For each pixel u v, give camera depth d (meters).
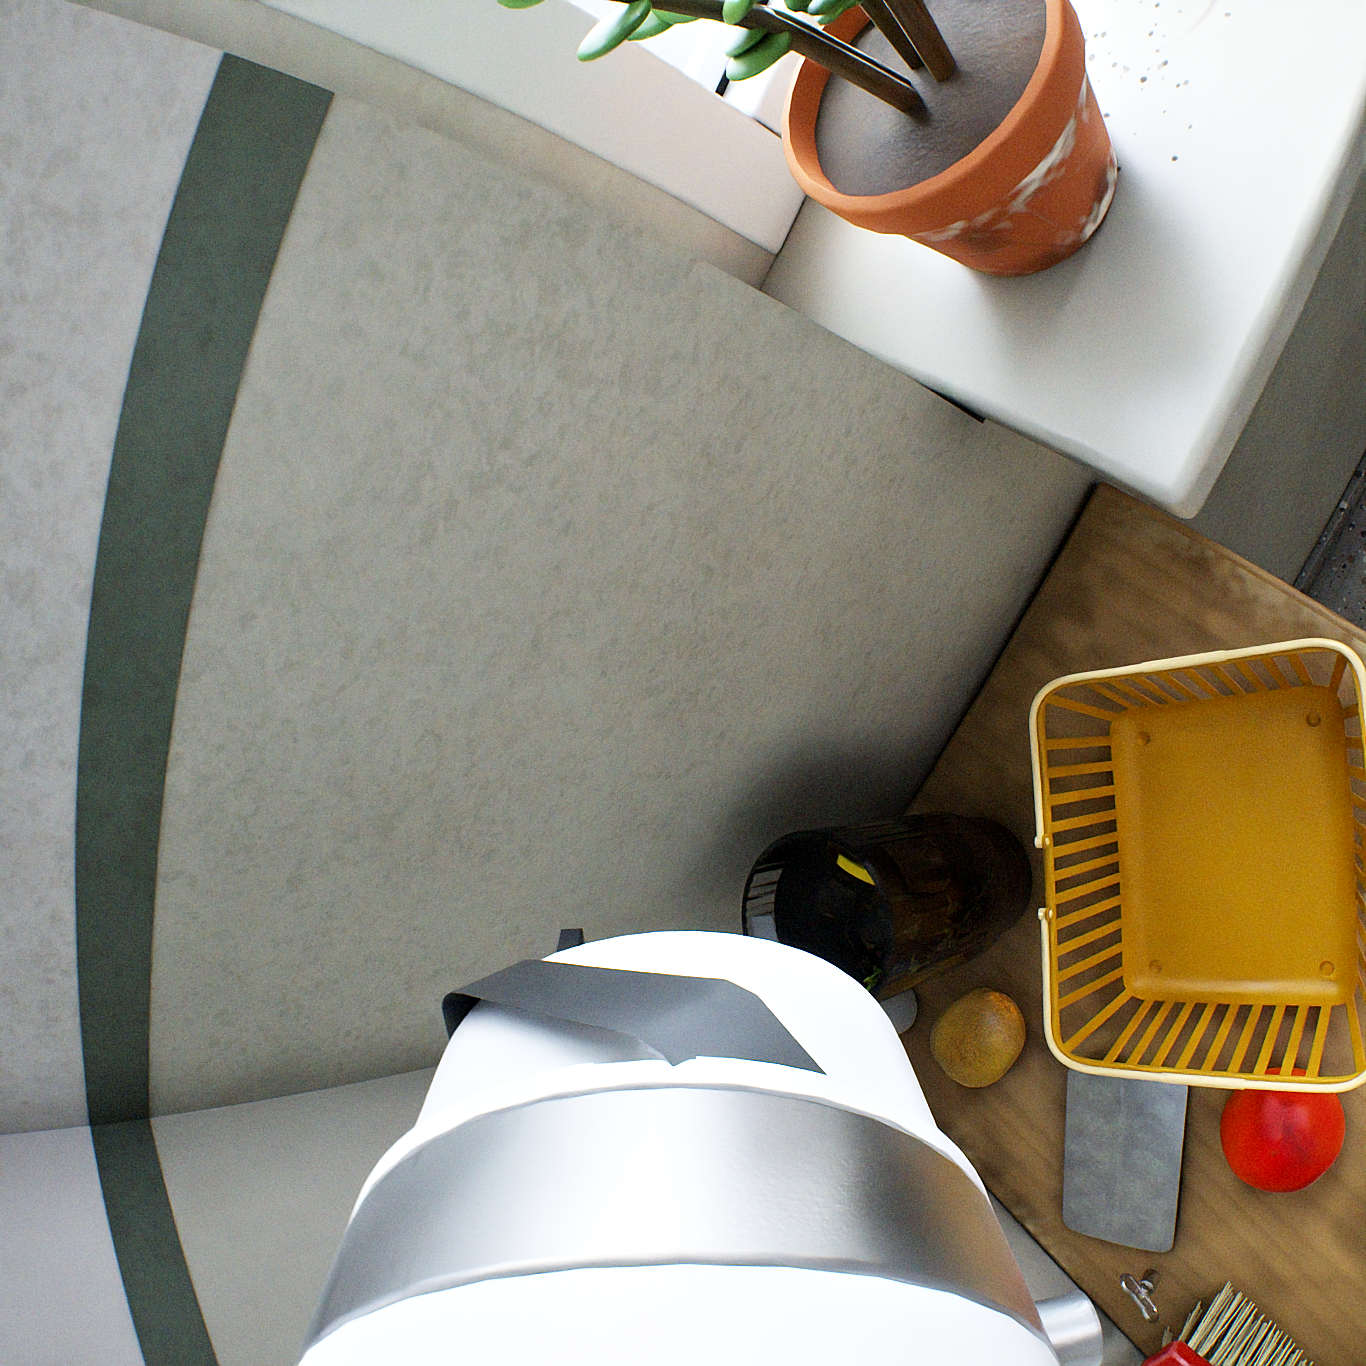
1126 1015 0.365
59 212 0.119
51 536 0.150
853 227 0.338
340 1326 0.052
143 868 0.206
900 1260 0.053
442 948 0.304
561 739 0.280
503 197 0.171
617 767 0.306
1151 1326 0.322
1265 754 0.326
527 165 0.283
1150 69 0.238
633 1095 0.068
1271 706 0.325
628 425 0.227
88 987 0.212
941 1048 0.395
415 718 0.239
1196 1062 0.335
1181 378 0.236
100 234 0.126
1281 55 0.202
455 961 0.314
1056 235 0.247
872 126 0.236
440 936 0.300
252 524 0.178
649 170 0.309
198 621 0.182
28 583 0.151
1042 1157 0.385
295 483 0.180
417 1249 0.055
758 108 0.318
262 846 0.229
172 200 0.131
